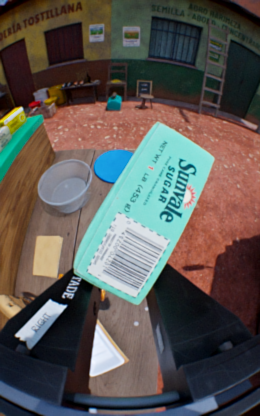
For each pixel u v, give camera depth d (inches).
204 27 48.23
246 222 50.24
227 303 34.46
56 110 99.41
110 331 10.12
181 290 2.54
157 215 2.60
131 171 2.68
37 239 14.04
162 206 2.62
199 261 42.32
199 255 43.39
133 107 99.28
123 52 78.23
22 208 13.85
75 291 2.45
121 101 98.23
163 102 110.05
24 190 14.11
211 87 98.46
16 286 11.18
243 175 65.54
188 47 69.35
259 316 29.91
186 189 2.66
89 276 2.53
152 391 6.40
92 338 2.02
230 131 93.14
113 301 11.68
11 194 11.84
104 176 18.83
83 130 78.23
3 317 7.92
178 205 2.62
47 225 15.20
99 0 32.34
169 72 92.85
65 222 15.55
